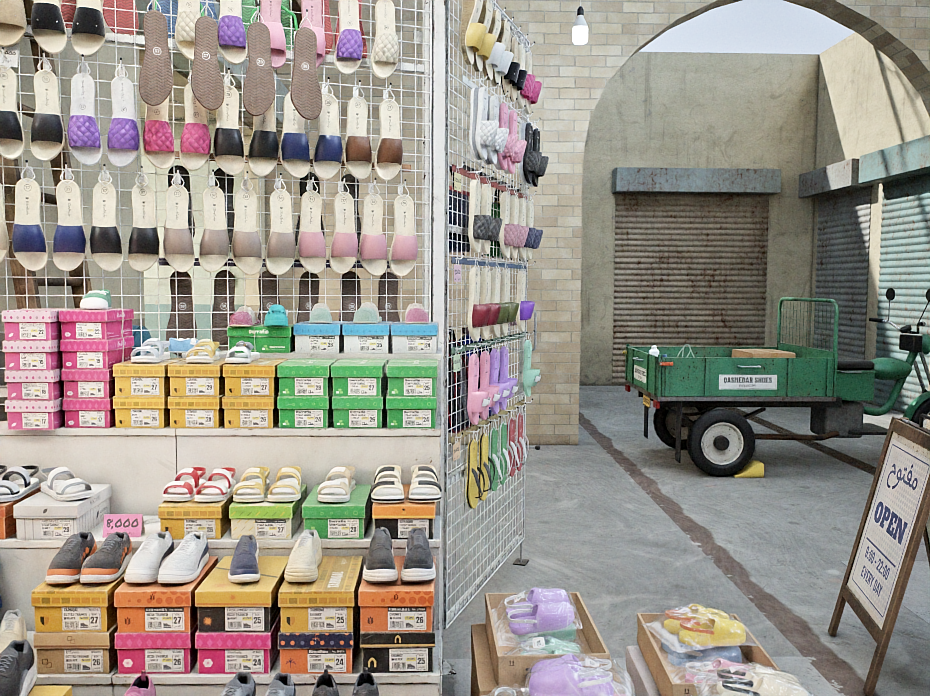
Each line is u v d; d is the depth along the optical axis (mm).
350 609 1740
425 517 1958
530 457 6287
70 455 2144
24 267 2372
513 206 3384
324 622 1740
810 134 10612
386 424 2228
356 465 2163
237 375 2140
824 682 2737
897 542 2716
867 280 9321
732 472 5664
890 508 2846
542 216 6637
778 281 10745
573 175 6618
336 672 1749
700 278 10706
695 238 10664
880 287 9019
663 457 6312
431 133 2663
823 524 4556
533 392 6742
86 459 2145
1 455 2139
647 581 3668
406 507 1956
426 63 2640
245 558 1784
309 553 1797
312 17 2474
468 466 2954
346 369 2144
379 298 2688
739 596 3494
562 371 6735
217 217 2405
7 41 2188
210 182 2426
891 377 6057
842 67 9919
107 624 1735
